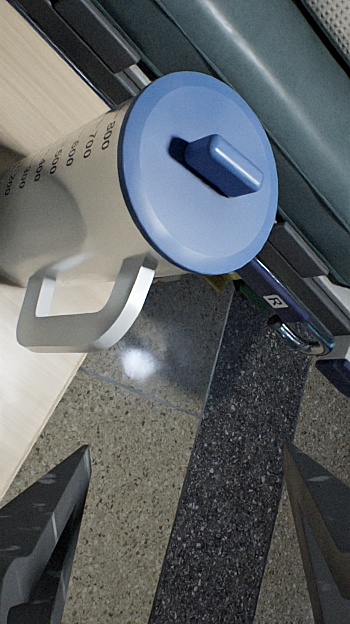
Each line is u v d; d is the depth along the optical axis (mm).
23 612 184
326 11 809
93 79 865
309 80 832
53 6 796
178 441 1616
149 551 1547
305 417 1878
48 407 485
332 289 1032
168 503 1587
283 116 820
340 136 860
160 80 343
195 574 1620
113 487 1502
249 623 1710
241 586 1702
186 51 785
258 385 1781
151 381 1582
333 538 168
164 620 1558
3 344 468
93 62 840
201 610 1623
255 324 1789
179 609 1585
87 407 1478
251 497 1742
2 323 469
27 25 496
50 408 486
